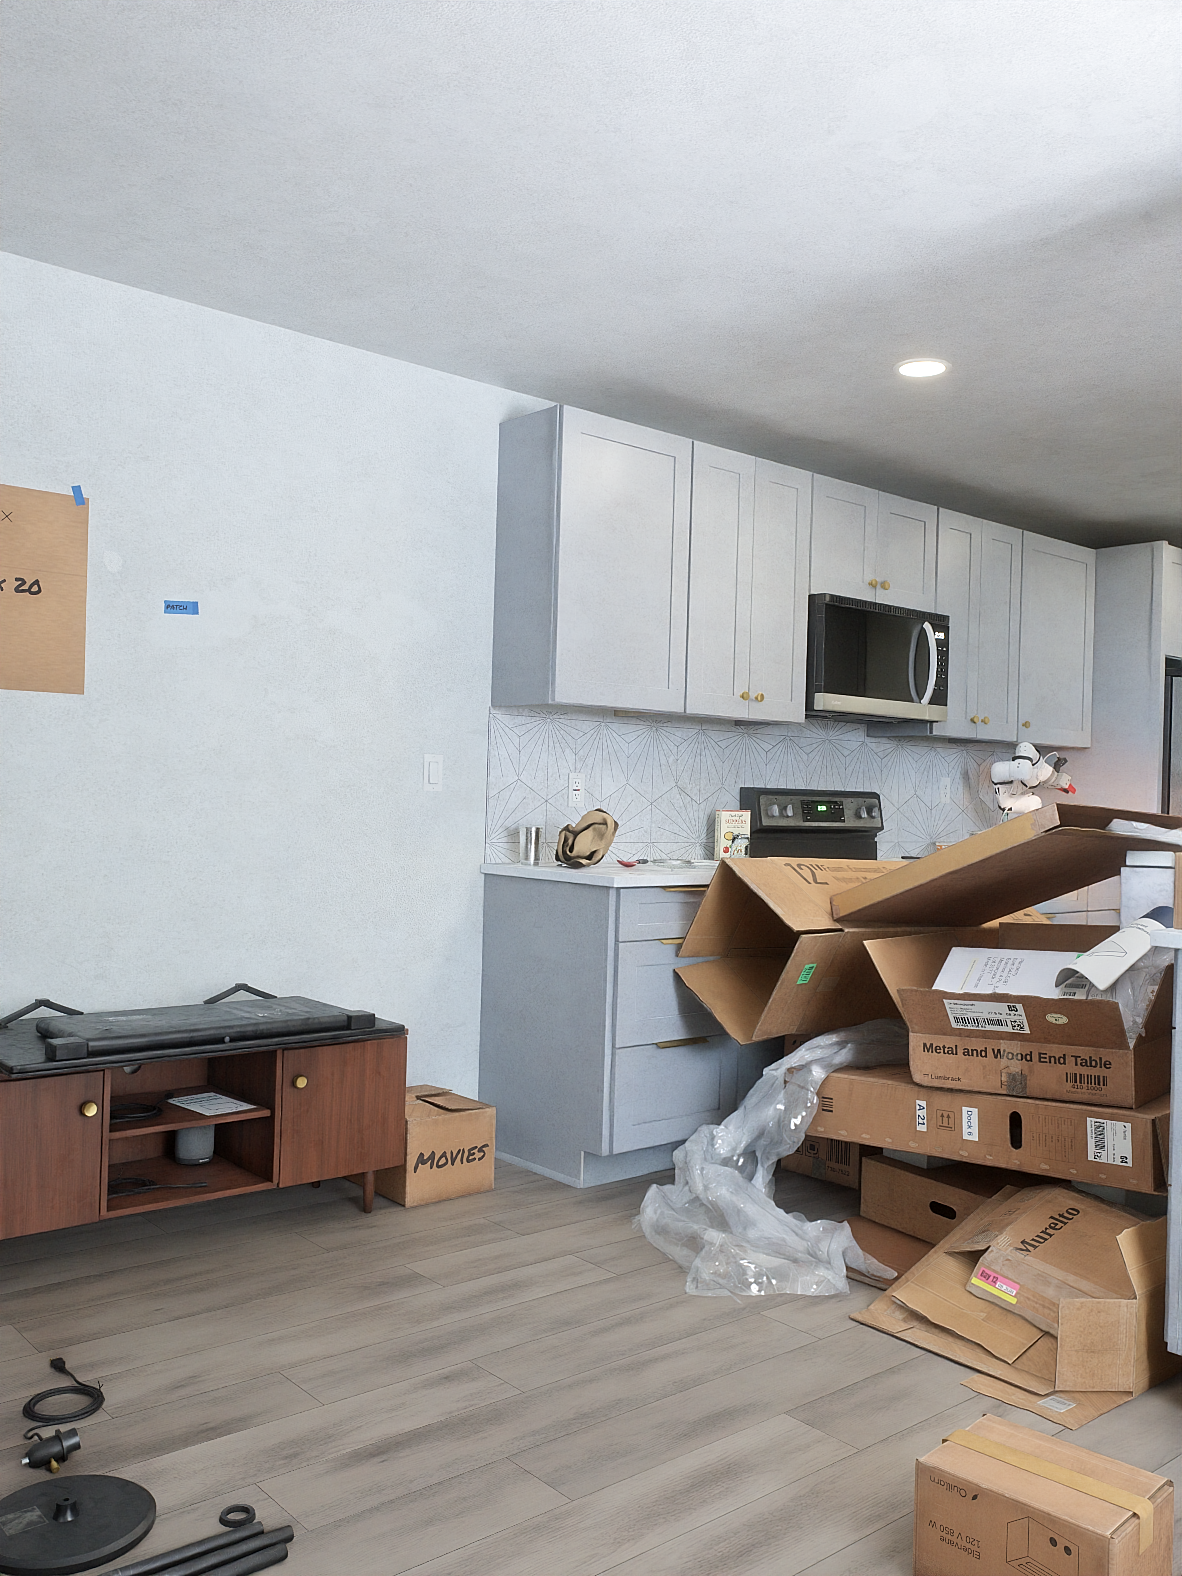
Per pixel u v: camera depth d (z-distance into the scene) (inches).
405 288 137.87
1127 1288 109.00
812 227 120.34
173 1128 126.96
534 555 164.36
